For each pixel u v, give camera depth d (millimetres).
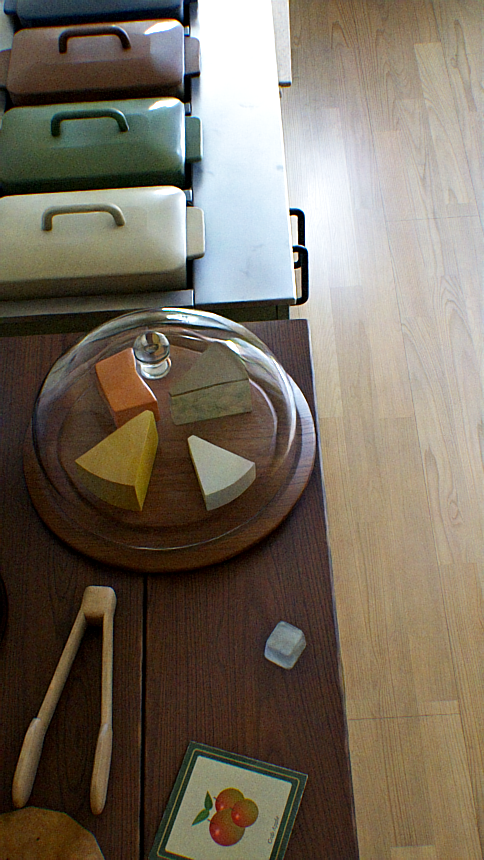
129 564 1010
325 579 1008
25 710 952
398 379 2245
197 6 1748
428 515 2063
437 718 1844
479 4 2927
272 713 939
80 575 1023
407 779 1790
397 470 2122
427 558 2013
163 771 916
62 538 1031
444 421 2181
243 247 1449
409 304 2355
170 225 1425
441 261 2420
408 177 2572
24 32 1674
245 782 904
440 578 1989
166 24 1663
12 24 1746
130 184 1511
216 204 1496
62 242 1411
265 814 888
